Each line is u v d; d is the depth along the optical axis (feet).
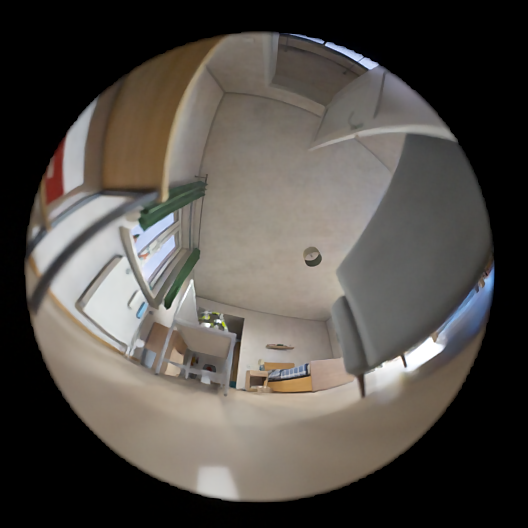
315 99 2.272
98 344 1.193
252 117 3.964
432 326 0.468
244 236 8.718
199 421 0.558
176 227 6.768
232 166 5.872
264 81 1.695
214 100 2.729
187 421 0.479
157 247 5.278
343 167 5.284
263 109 3.603
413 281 0.877
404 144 0.635
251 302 13.436
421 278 0.763
